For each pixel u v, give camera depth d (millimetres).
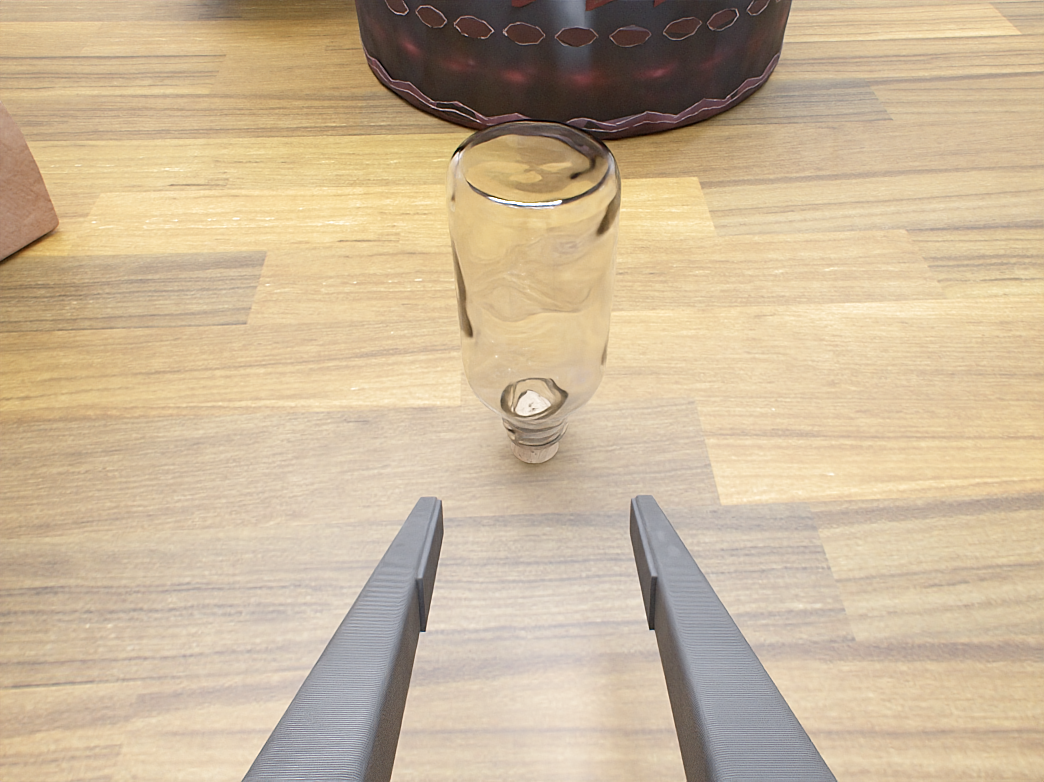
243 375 265
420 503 172
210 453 243
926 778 181
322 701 113
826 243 315
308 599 210
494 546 221
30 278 299
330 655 123
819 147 363
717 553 219
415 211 329
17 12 457
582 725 188
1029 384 263
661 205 332
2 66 413
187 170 349
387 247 312
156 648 201
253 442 246
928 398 259
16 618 207
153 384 262
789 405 257
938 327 282
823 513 229
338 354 272
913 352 273
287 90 398
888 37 440
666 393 260
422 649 201
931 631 204
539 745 185
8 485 235
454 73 355
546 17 324
